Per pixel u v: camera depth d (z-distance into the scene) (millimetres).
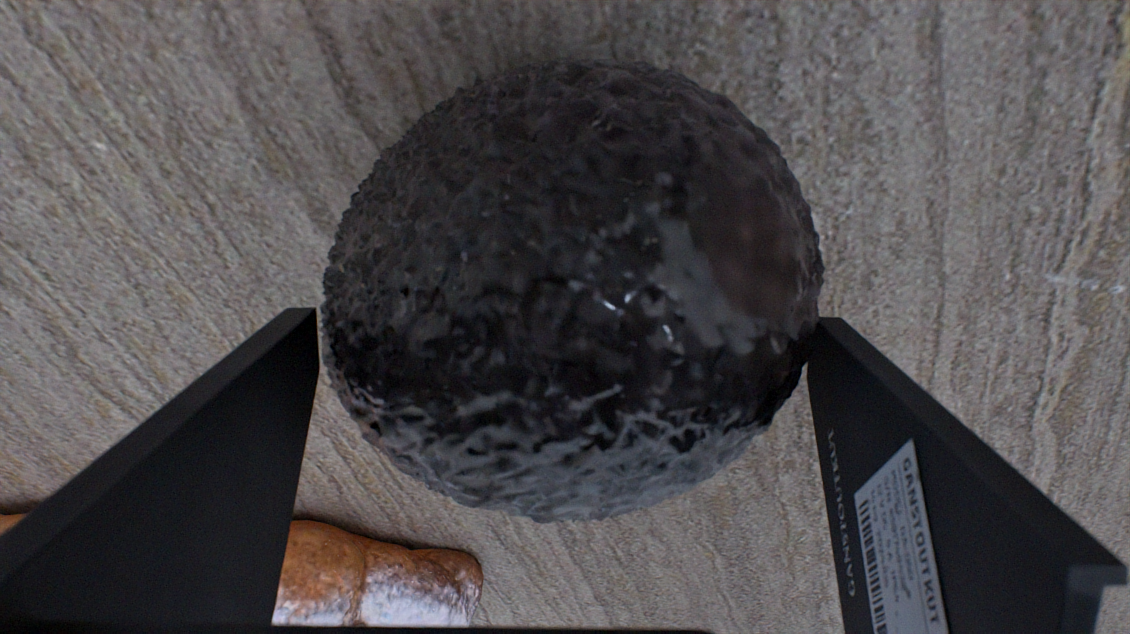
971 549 81
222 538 98
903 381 106
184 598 88
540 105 110
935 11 151
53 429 234
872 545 106
